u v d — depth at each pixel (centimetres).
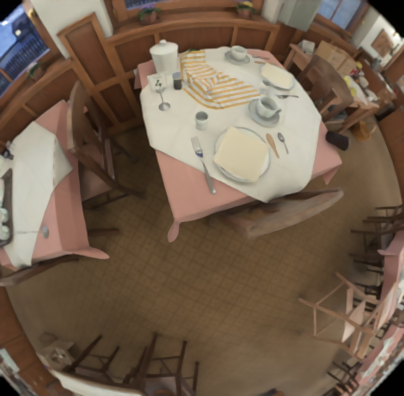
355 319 57.0
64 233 51.5
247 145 52.7
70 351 94.9
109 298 112.4
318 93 65.0
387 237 74.4
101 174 62.2
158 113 55.0
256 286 115.9
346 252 119.1
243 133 52.9
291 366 95.9
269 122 54.5
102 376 57.1
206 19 49.8
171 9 47.4
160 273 117.4
